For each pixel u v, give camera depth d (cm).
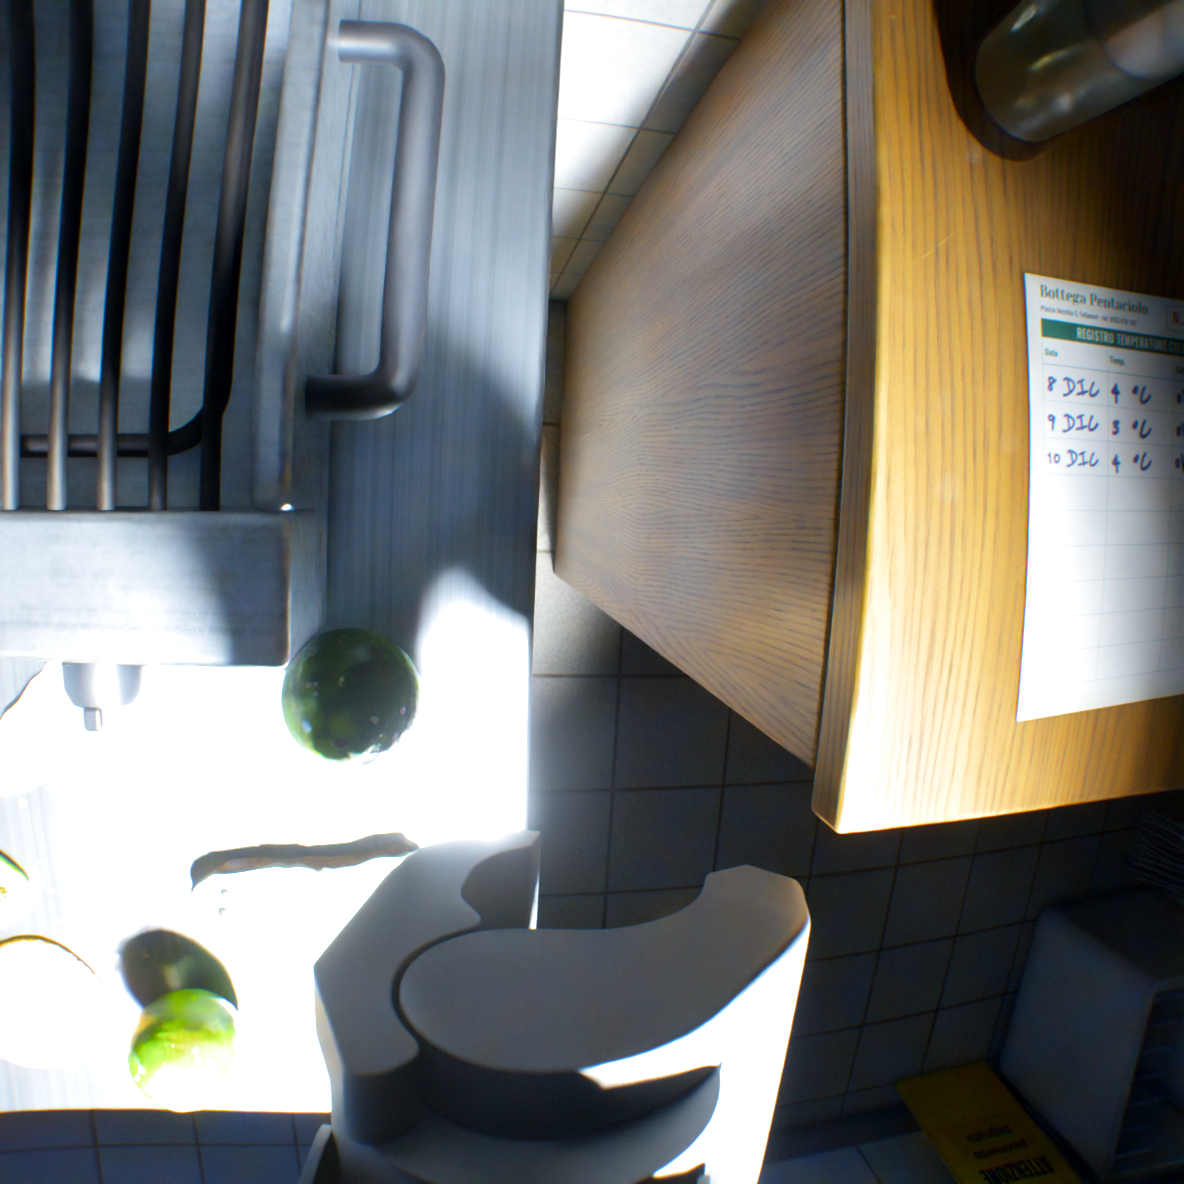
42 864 27.8
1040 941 148.7
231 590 19.9
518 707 30.4
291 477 20.1
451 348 28.1
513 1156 8.9
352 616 28.9
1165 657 33.9
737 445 44.8
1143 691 33.9
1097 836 151.2
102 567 19.1
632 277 71.8
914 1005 147.9
